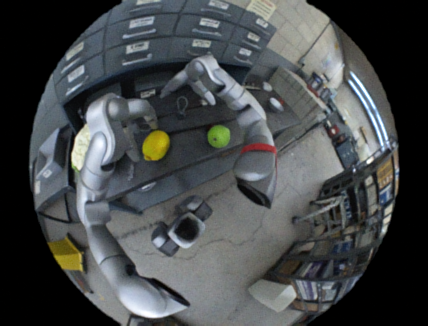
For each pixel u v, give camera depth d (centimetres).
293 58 83.2
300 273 70.2
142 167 34.4
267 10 25.4
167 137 34.9
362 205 94.7
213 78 24.0
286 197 160.4
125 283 6.7
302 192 176.1
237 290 87.7
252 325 47.4
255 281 97.1
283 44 62.4
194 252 100.4
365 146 220.0
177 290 74.0
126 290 5.8
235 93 26.8
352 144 265.0
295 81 83.2
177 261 91.3
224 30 25.6
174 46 26.0
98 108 10.1
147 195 92.7
